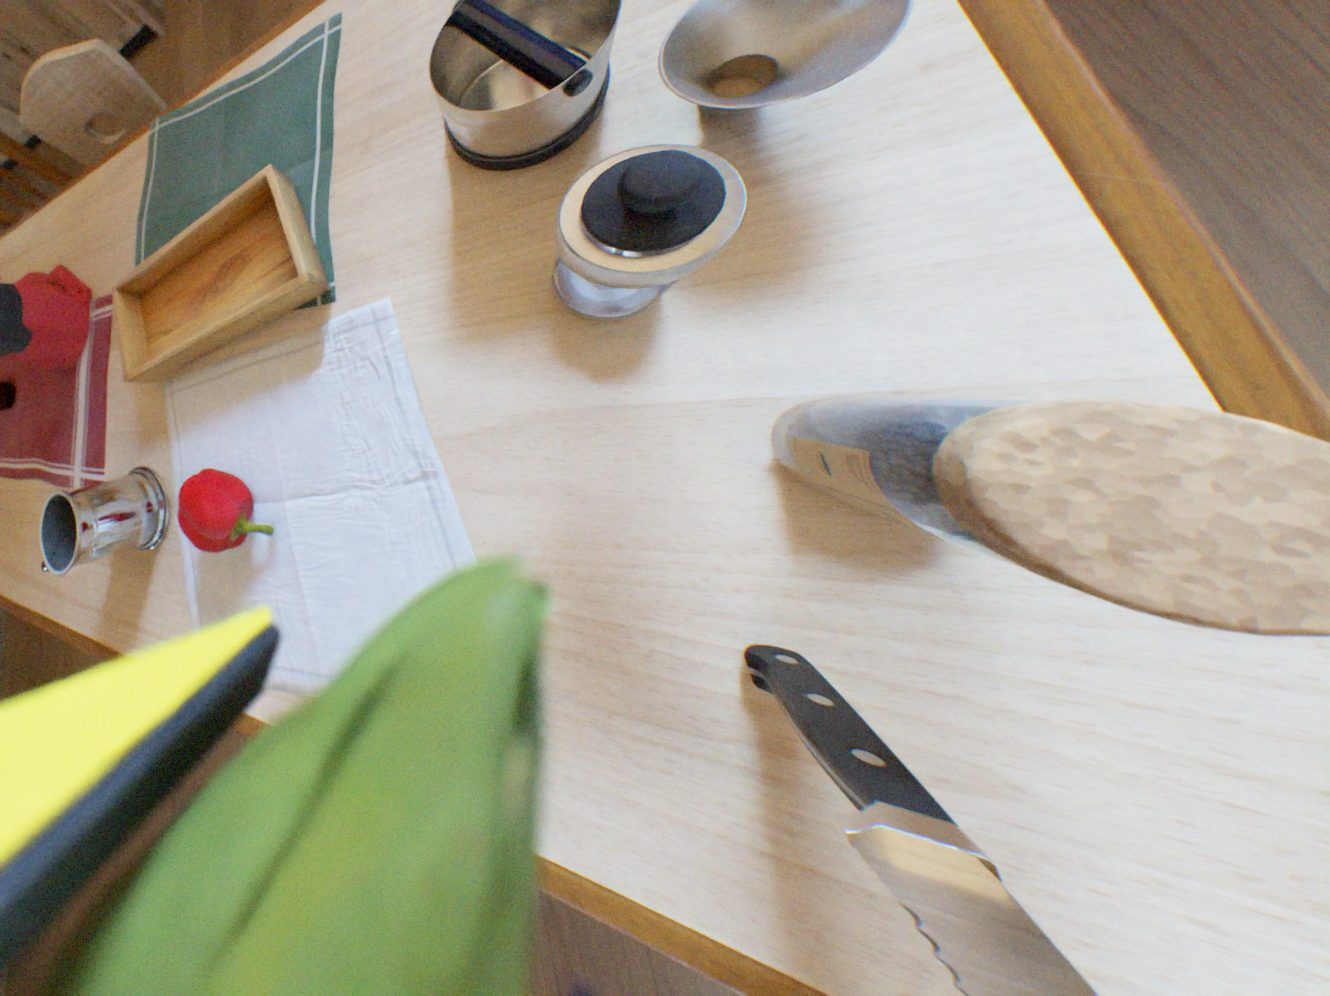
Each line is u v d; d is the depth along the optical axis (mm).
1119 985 155
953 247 201
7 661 2077
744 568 225
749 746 215
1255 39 506
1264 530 96
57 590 626
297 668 372
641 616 246
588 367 280
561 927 750
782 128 242
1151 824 156
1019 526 114
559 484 279
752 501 227
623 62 294
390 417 356
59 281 744
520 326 308
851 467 166
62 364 699
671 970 667
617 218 165
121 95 762
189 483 412
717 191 149
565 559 271
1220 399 161
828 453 179
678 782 228
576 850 248
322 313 415
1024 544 113
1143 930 154
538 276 306
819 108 234
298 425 411
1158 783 156
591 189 173
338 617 357
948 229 203
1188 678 156
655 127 278
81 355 688
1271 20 502
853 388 213
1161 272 171
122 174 700
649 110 281
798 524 217
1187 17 533
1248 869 146
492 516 300
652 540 248
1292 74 491
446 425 328
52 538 465
